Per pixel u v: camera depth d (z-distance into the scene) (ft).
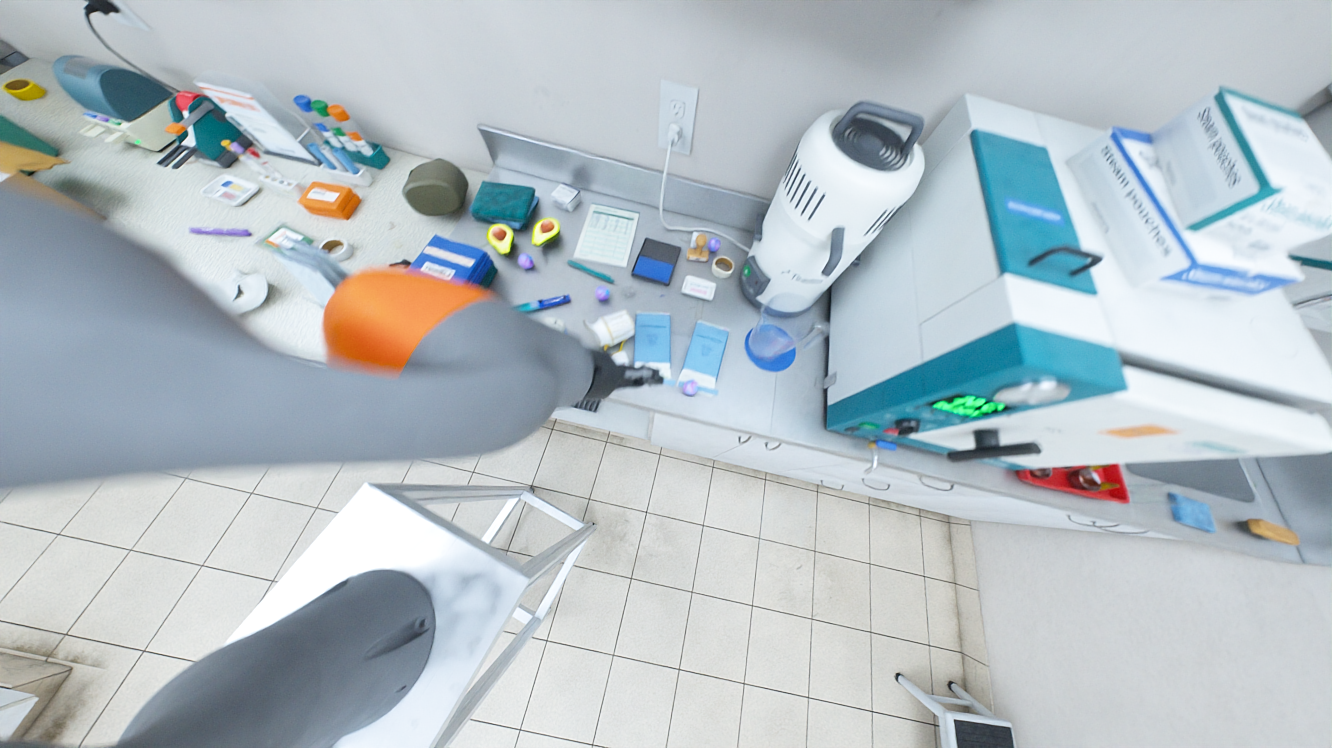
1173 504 2.359
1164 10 1.379
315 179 2.708
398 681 1.505
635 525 4.597
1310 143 1.117
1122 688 3.059
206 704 0.937
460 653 1.672
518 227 2.535
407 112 2.575
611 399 2.234
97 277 0.357
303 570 1.721
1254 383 1.163
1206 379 1.198
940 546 4.978
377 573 1.704
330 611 1.399
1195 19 1.384
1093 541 3.486
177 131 2.331
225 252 2.382
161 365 0.377
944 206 1.606
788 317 2.571
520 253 2.519
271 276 2.356
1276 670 2.382
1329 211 0.994
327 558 1.752
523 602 4.127
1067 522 3.293
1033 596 3.877
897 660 4.366
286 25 2.176
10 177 2.015
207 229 2.381
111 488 4.067
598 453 4.897
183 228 2.413
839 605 4.527
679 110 2.124
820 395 2.370
